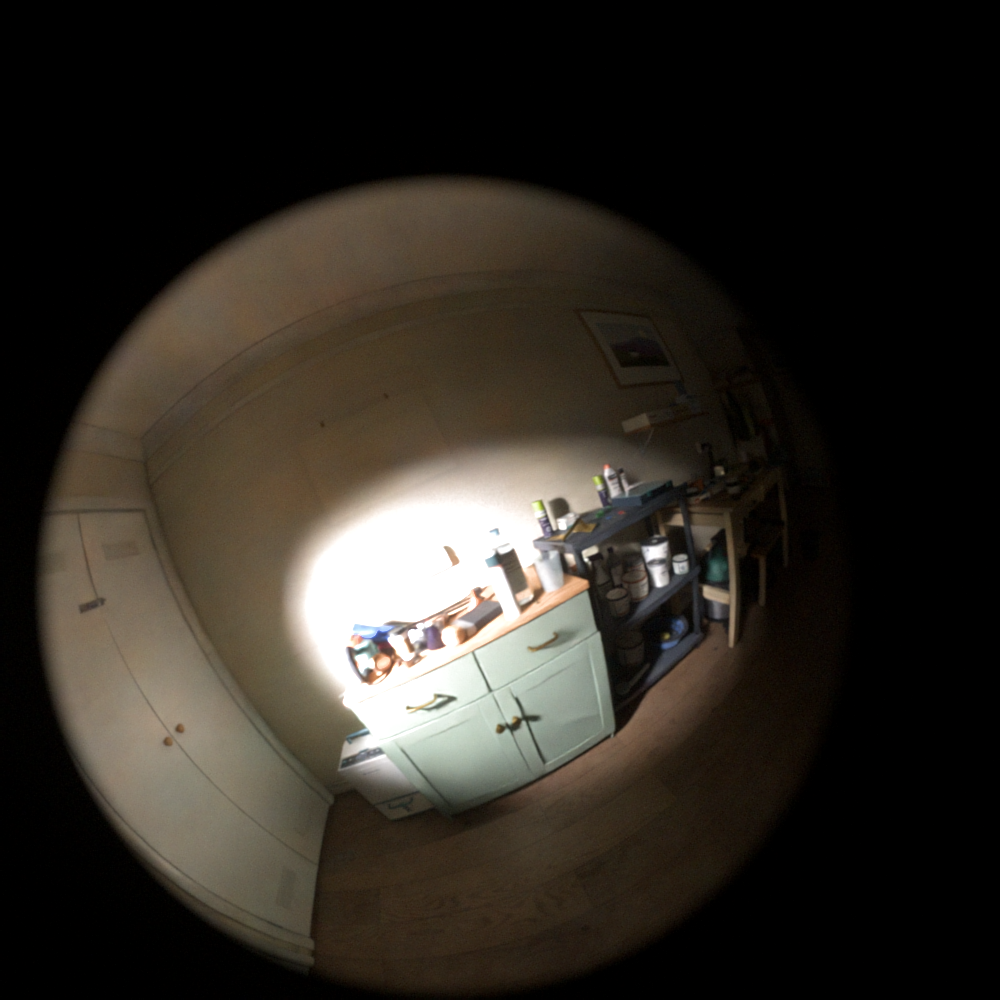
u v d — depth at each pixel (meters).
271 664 1.195
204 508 0.991
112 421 0.468
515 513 1.235
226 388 0.873
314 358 0.923
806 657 0.568
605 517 1.058
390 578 1.208
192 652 0.952
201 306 0.379
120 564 0.638
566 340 1.078
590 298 1.016
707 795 0.541
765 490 0.872
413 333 0.981
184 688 0.814
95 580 0.483
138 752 0.440
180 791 0.522
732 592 0.947
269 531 1.079
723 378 1.840
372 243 0.502
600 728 1.015
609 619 1.110
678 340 1.142
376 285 0.779
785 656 0.695
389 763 0.981
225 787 0.741
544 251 0.691
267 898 0.482
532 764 0.980
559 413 1.166
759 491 0.883
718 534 1.412
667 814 0.591
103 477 0.535
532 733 0.947
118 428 0.537
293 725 1.276
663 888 0.339
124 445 0.645
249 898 0.415
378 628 1.056
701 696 0.938
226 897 0.336
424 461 1.129
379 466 1.105
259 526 1.065
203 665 0.992
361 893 0.710
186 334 0.451
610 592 1.135
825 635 0.507
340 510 1.116
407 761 0.881
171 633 0.859
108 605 0.534
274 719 1.253
